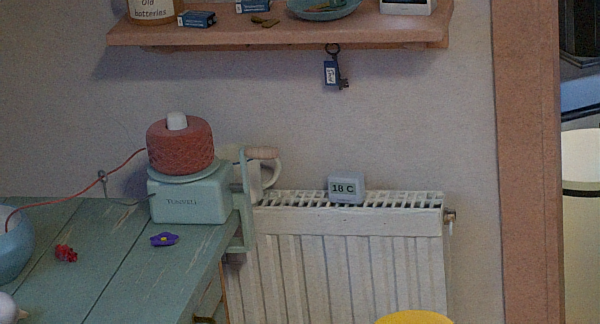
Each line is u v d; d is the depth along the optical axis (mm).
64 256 2082
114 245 2118
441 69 2217
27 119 2405
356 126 2289
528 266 2323
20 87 2380
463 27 2179
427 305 2292
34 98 2384
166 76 2317
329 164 2329
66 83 2360
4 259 1994
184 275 2018
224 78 2298
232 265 2339
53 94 2374
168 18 2165
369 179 2327
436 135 2268
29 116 2402
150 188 2136
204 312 2133
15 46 2348
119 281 2020
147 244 2112
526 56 2164
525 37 2151
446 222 2244
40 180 2454
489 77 2207
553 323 2363
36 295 2005
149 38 2142
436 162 2289
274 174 2298
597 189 2961
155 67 2314
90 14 2295
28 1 2307
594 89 3874
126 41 2152
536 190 2260
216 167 2137
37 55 2347
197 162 2110
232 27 2129
